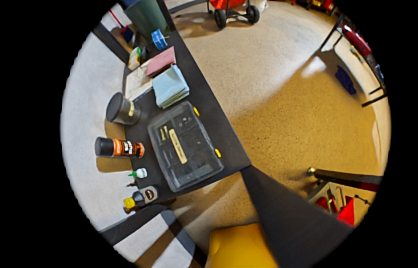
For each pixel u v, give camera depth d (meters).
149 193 0.278
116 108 0.279
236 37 0.722
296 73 0.610
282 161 0.497
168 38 0.537
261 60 0.645
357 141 0.461
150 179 0.341
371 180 0.108
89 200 0.112
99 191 0.167
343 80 0.549
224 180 0.496
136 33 0.837
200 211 0.462
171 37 0.536
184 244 0.341
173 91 0.363
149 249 0.181
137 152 0.330
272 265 0.160
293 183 0.464
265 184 0.145
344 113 0.521
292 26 0.776
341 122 0.510
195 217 0.453
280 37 0.713
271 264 0.165
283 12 0.890
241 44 0.695
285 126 0.535
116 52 0.450
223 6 0.610
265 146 0.520
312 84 0.585
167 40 0.531
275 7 0.943
